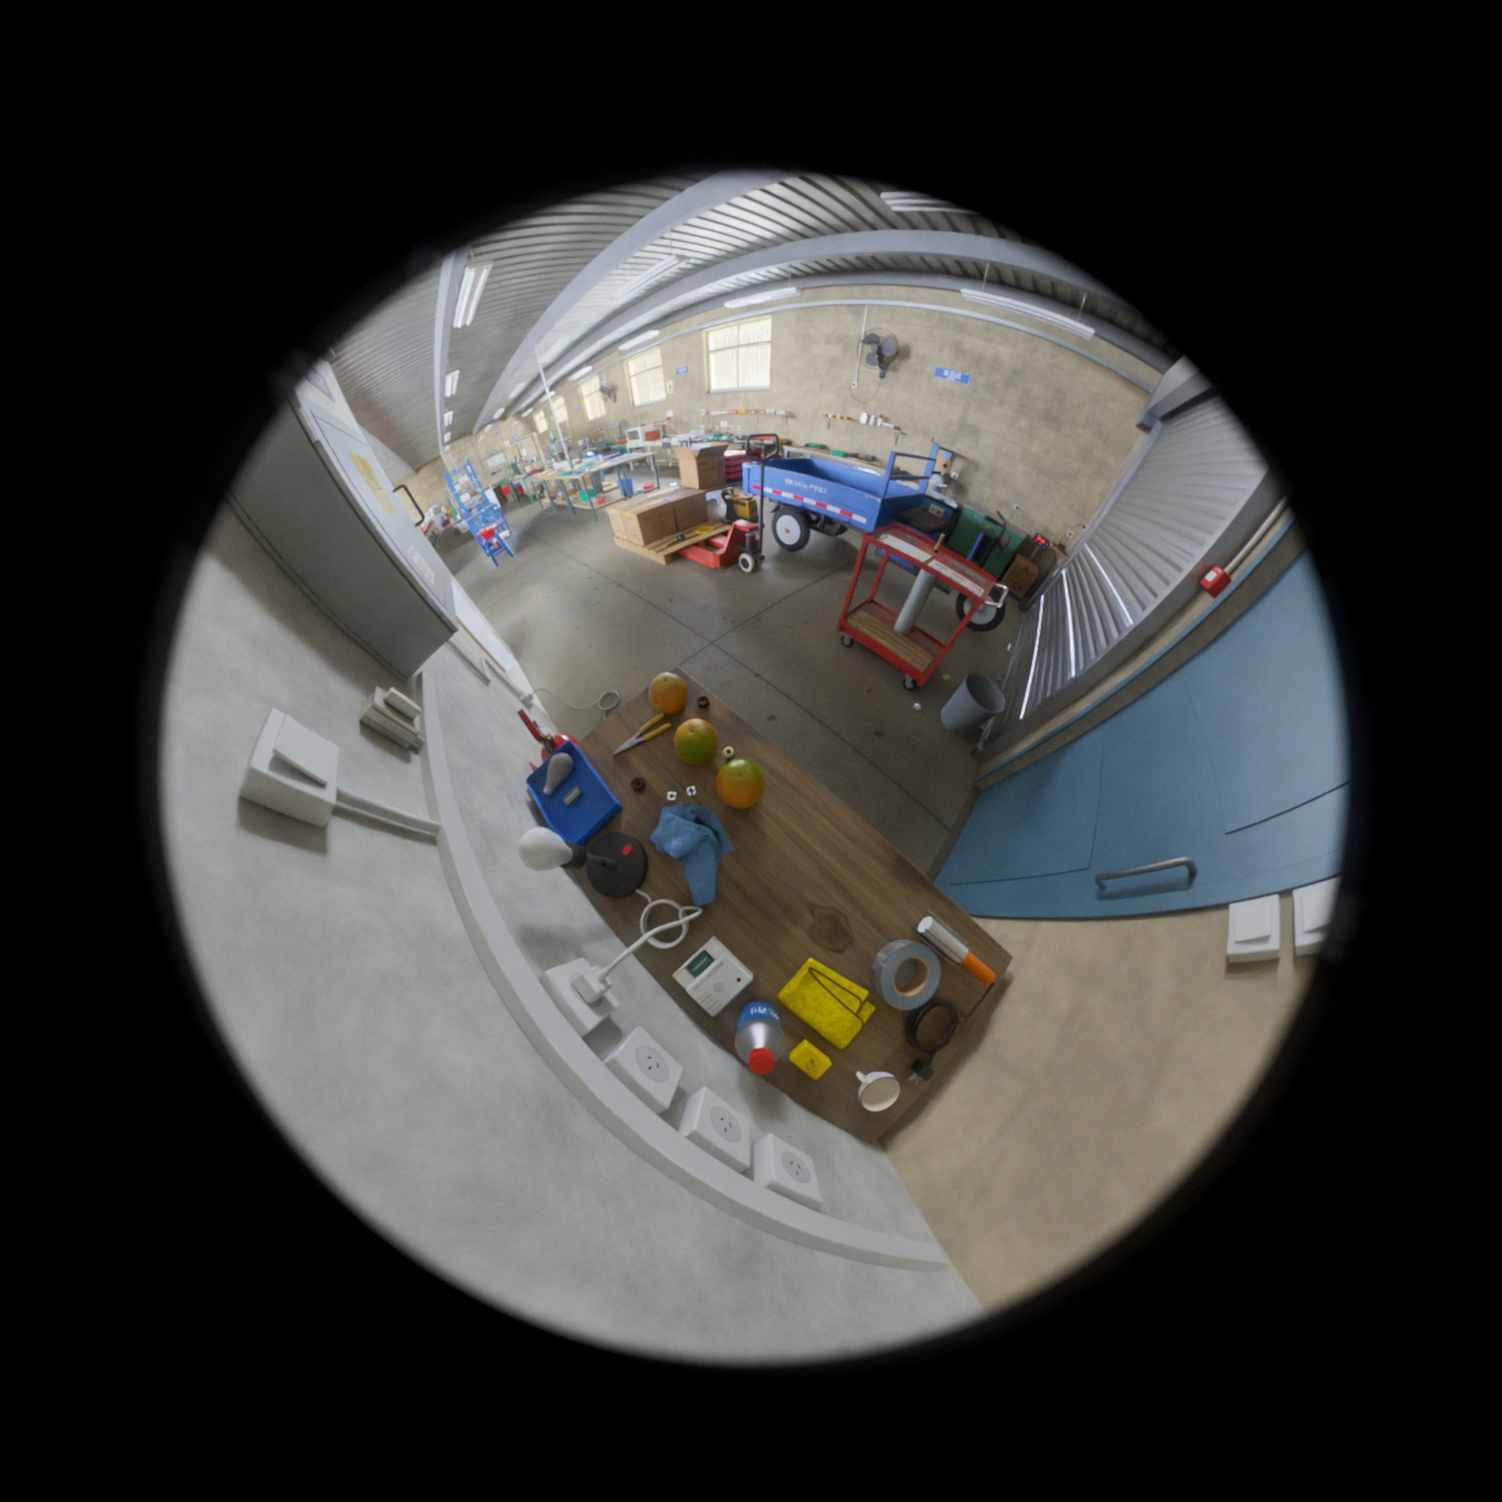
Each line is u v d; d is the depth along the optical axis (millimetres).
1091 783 598
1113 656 590
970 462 1980
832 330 1244
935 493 2507
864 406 2149
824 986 438
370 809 142
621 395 3625
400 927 121
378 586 179
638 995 366
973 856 1069
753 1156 174
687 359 2375
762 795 605
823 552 2557
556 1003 209
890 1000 393
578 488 3871
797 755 1537
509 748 672
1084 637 864
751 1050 295
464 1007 127
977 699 1536
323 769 86
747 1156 150
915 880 528
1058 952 362
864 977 452
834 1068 373
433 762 279
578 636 1974
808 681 1755
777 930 494
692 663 1813
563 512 3767
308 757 71
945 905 503
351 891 90
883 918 499
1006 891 728
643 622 2012
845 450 2929
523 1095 103
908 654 1595
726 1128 180
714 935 488
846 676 1783
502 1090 93
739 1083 317
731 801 530
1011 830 920
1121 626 566
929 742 1587
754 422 3237
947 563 1145
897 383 1611
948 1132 225
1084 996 237
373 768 174
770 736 1584
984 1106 226
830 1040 393
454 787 330
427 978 115
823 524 2163
